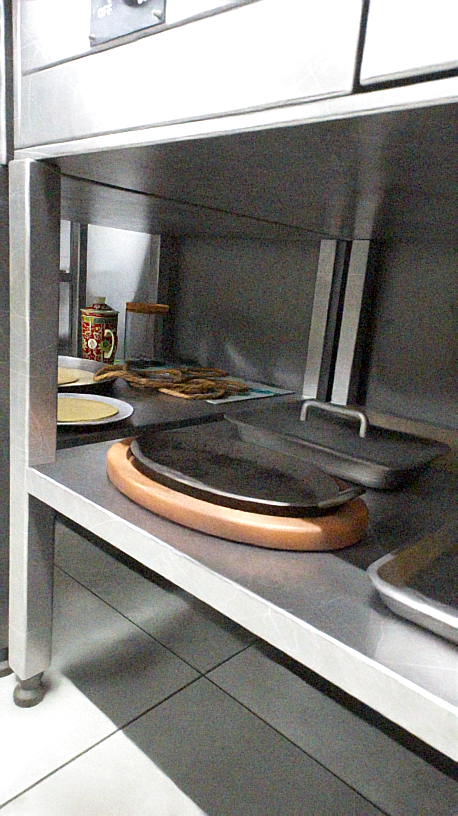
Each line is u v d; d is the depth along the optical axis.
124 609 0.895
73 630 0.833
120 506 0.525
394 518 0.558
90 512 0.530
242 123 0.369
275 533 0.461
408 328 1.048
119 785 0.593
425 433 0.915
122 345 1.643
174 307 1.476
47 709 0.684
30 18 0.520
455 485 0.675
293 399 1.096
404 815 0.591
